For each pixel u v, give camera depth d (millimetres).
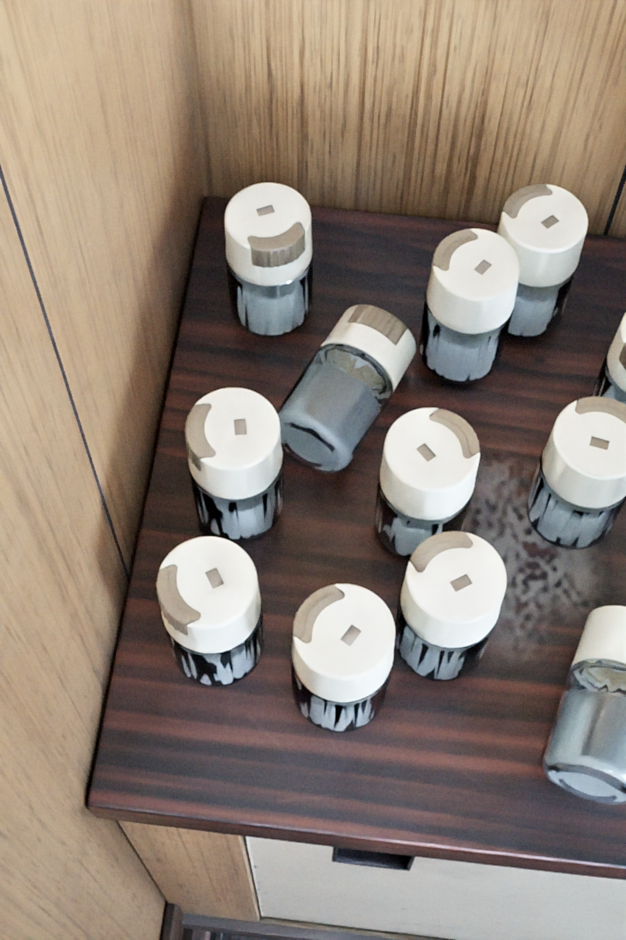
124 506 817
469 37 823
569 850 771
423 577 734
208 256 967
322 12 819
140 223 771
